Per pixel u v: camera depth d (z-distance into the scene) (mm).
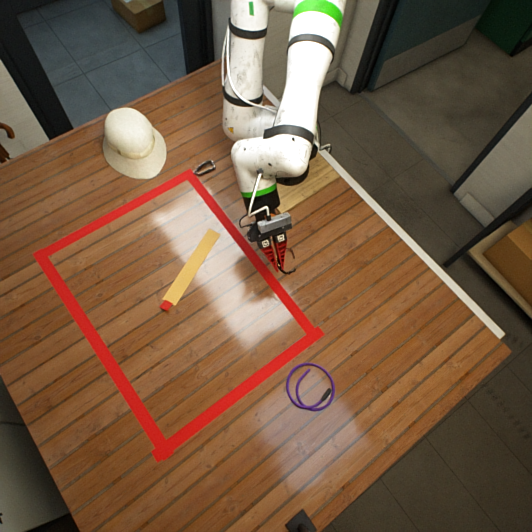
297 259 1421
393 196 2572
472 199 2481
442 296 1396
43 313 1300
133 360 1258
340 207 1514
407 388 1269
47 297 1321
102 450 1158
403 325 1348
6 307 1302
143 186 1504
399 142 2742
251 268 1398
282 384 1253
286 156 985
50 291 1330
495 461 2000
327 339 1315
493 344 1339
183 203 1485
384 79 2857
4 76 1568
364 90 2908
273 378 1258
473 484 1955
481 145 2767
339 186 1551
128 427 1184
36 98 1927
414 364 1300
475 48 3135
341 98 2868
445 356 1315
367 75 2767
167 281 1364
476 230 2505
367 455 1189
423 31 2657
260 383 1250
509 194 2268
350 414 1230
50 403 1198
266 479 1151
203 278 1375
